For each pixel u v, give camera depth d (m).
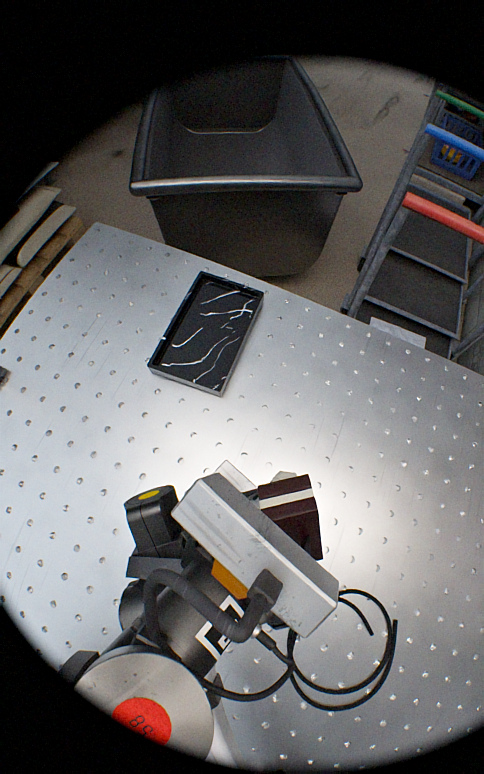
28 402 0.543
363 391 0.668
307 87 1.200
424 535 0.592
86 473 0.526
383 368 0.694
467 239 1.697
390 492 0.608
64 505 0.503
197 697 0.105
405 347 0.723
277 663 0.483
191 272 0.692
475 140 1.961
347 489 0.596
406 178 0.856
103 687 0.092
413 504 0.608
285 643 0.495
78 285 0.636
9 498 0.486
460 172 1.848
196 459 0.567
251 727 0.442
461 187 1.848
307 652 0.496
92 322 0.615
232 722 0.440
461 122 1.882
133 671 0.101
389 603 0.542
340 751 0.445
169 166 1.330
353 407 0.652
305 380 0.653
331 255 1.716
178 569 0.278
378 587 0.548
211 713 0.104
